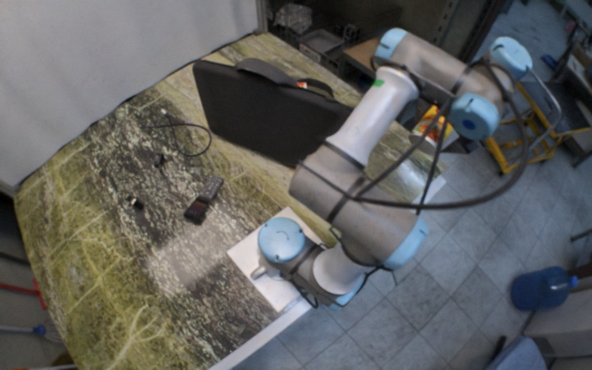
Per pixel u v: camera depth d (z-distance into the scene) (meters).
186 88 0.964
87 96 0.805
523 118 1.859
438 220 1.667
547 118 1.248
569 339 0.936
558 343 1.035
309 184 0.330
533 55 2.548
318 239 0.731
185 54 0.981
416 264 1.561
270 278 0.692
